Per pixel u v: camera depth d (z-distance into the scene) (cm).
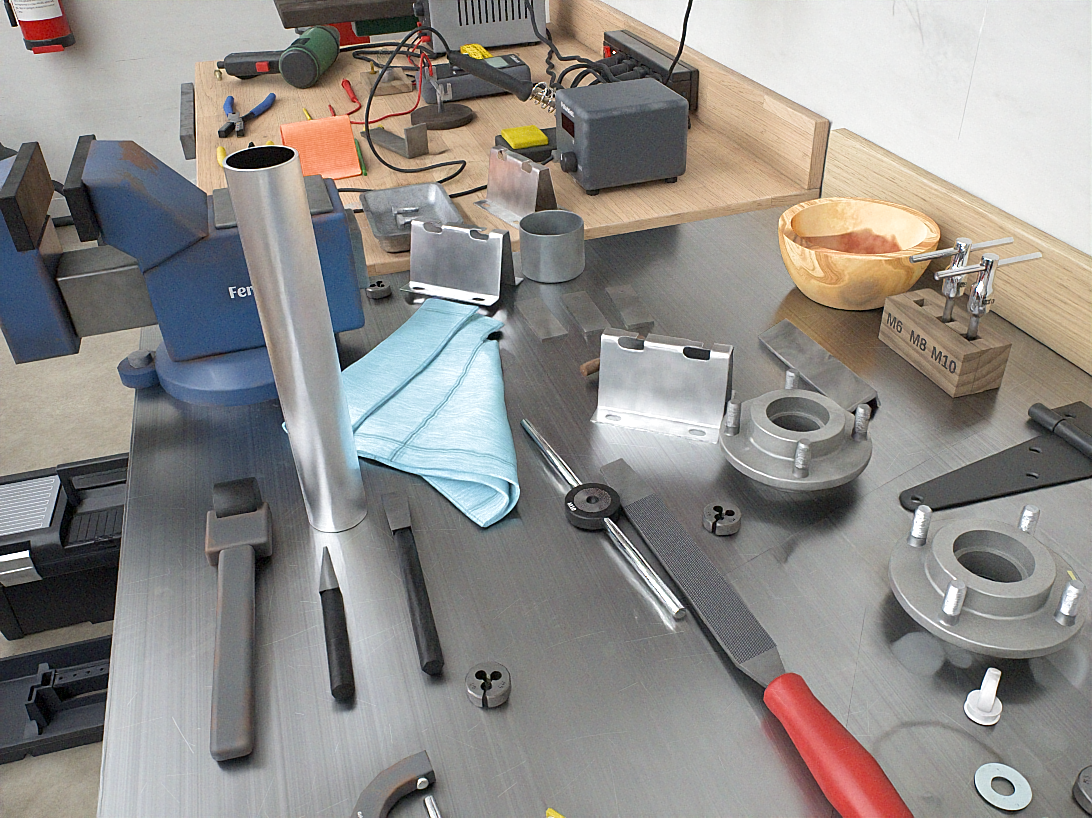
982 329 73.3
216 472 68.7
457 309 83.9
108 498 174.4
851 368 76.8
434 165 118.3
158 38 327.5
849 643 53.0
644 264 94.4
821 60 104.5
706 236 99.3
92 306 73.1
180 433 73.0
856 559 58.5
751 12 116.7
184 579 59.5
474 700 50.3
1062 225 77.0
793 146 109.5
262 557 60.9
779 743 47.8
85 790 149.7
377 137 128.4
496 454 66.0
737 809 44.9
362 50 169.8
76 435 232.3
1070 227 76.2
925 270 90.7
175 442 72.0
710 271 92.5
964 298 85.8
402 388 75.5
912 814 41.9
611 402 72.9
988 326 81.5
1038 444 67.0
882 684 50.6
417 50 171.5
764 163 116.5
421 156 123.7
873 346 79.5
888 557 58.6
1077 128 73.6
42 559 163.7
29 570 163.5
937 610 51.3
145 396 77.7
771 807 45.0
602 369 72.1
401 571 58.3
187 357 75.8
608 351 71.3
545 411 73.5
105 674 161.6
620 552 60.0
